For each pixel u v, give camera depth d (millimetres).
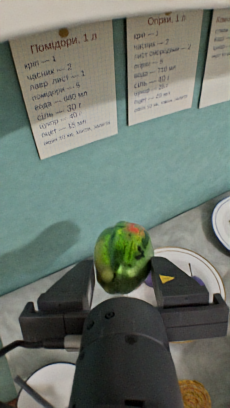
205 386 357
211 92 384
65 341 168
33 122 286
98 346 134
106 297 461
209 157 498
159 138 402
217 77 369
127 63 293
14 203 351
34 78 255
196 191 555
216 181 569
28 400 325
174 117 388
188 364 380
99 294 465
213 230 523
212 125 441
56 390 353
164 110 365
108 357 124
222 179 577
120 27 263
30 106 273
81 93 291
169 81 336
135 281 246
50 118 293
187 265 482
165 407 99
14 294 467
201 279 464
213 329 183
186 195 546
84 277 237
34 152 316
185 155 459
